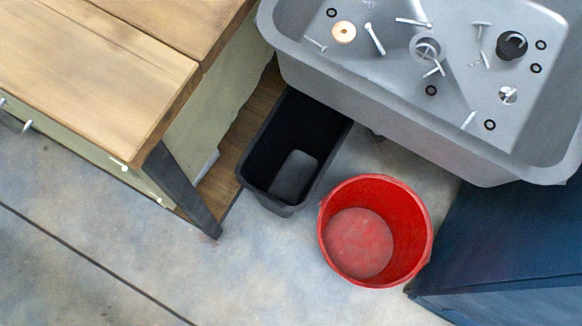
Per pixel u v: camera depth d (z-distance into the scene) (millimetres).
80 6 599
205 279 1381
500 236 884
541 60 752
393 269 1299
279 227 1428
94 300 1360
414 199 1204
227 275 1386
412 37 760
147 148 570
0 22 591
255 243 1413
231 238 1416
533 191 849
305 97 1198
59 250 1399
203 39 589
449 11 775
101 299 1361
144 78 573
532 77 743
